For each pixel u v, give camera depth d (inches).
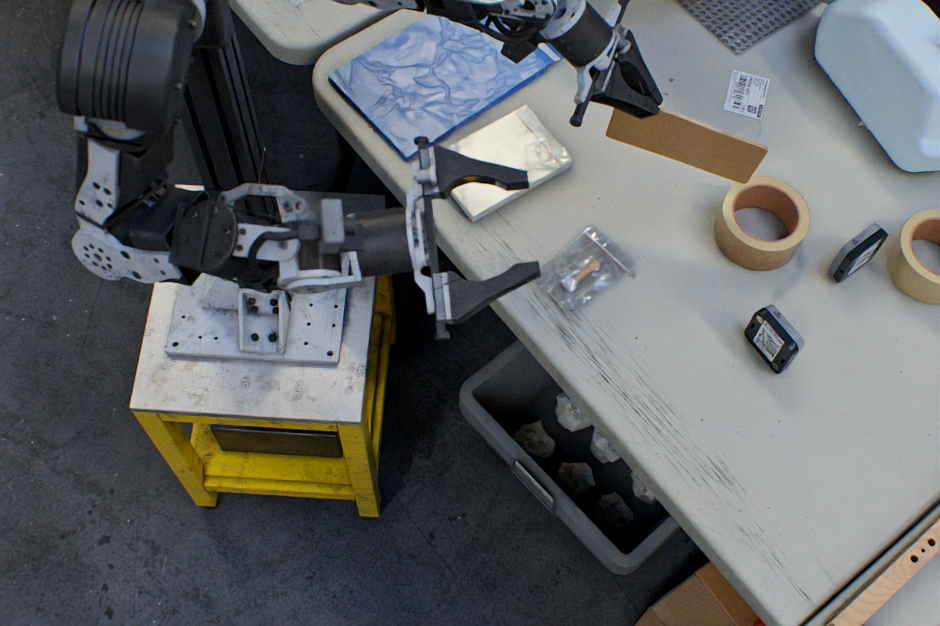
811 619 44.16
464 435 78.05
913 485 46.57
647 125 47.48
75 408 78.13
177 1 33.91
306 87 91.36
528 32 43.60
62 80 32.39
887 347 49.49
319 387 59.24
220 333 60.07
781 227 52.18
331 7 57.52
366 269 36.75
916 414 48.05
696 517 45.74
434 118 53.96
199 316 60.49
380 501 74.63
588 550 74.08
